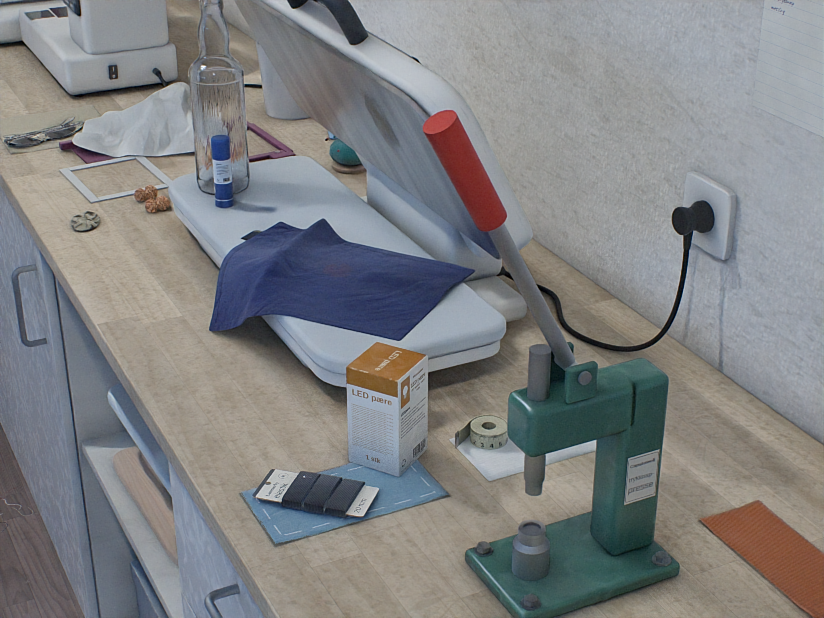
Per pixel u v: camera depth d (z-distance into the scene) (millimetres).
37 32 2649
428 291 1624
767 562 1292
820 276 1430
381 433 1407
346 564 1293
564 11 1769
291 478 1405
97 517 2306
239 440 1486
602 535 1280
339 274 1676
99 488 2284
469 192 1046
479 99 2026
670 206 1646
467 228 1572
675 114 1599
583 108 1775
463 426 1510
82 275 1854
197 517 1485
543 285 1824
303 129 2371
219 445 1477
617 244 1768
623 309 1761
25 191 2122
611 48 1690
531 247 1932
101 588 2368
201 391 1579
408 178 1673
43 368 2284
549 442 1175
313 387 1586
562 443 1182
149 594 2261
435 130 1014
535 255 1908
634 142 1686
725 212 1536
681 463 1444
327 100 1793
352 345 1519
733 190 1531
